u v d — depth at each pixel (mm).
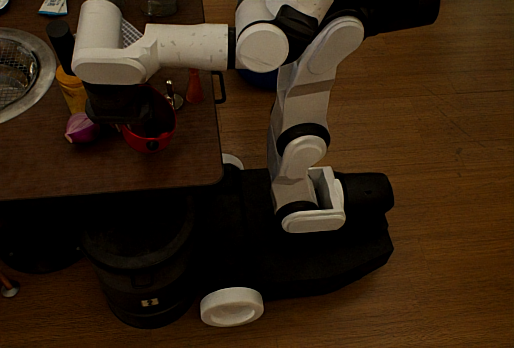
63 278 1690
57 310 1620
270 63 736
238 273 1504
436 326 1658
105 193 1050
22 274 1691
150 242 1287
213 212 1660
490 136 2221
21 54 1309
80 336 1572
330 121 2226
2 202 1026
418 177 2051
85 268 1717
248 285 1532
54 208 1697
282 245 1621
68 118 1176
